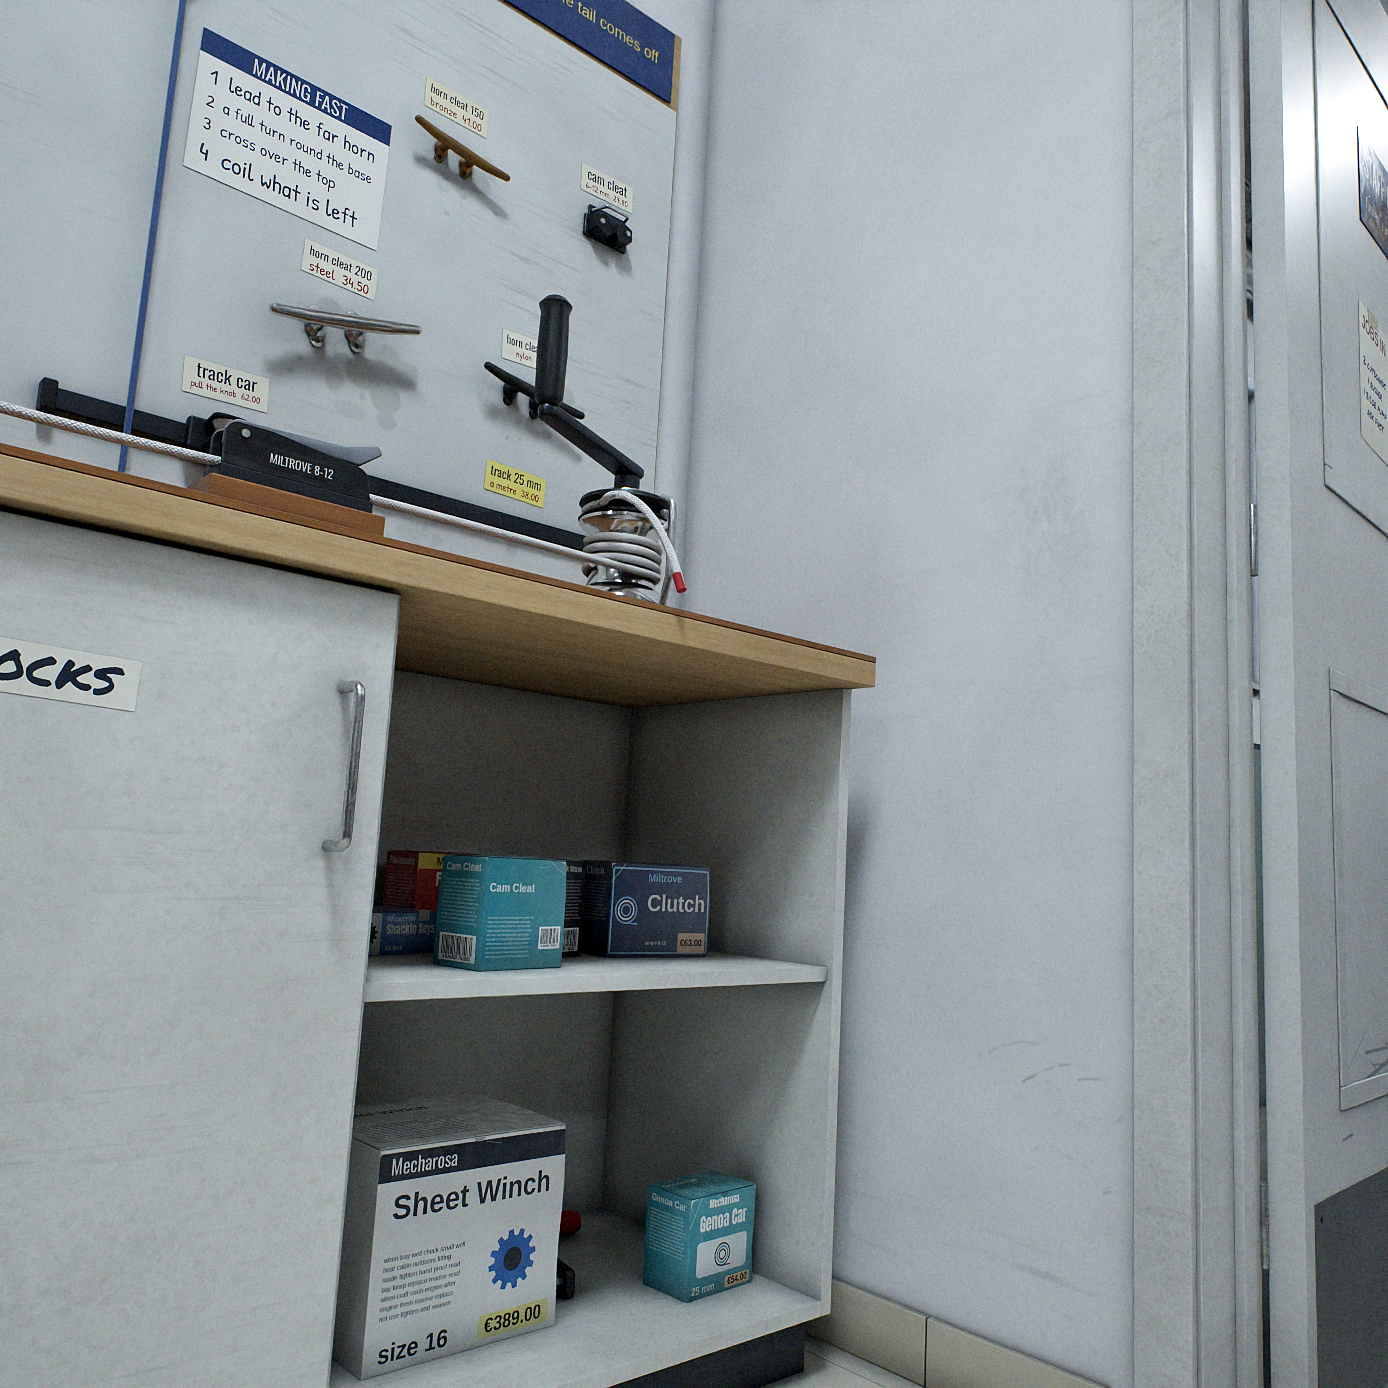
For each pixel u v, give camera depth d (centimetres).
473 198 170.8
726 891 163.4
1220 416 138.5
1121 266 143.5
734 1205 145.4
